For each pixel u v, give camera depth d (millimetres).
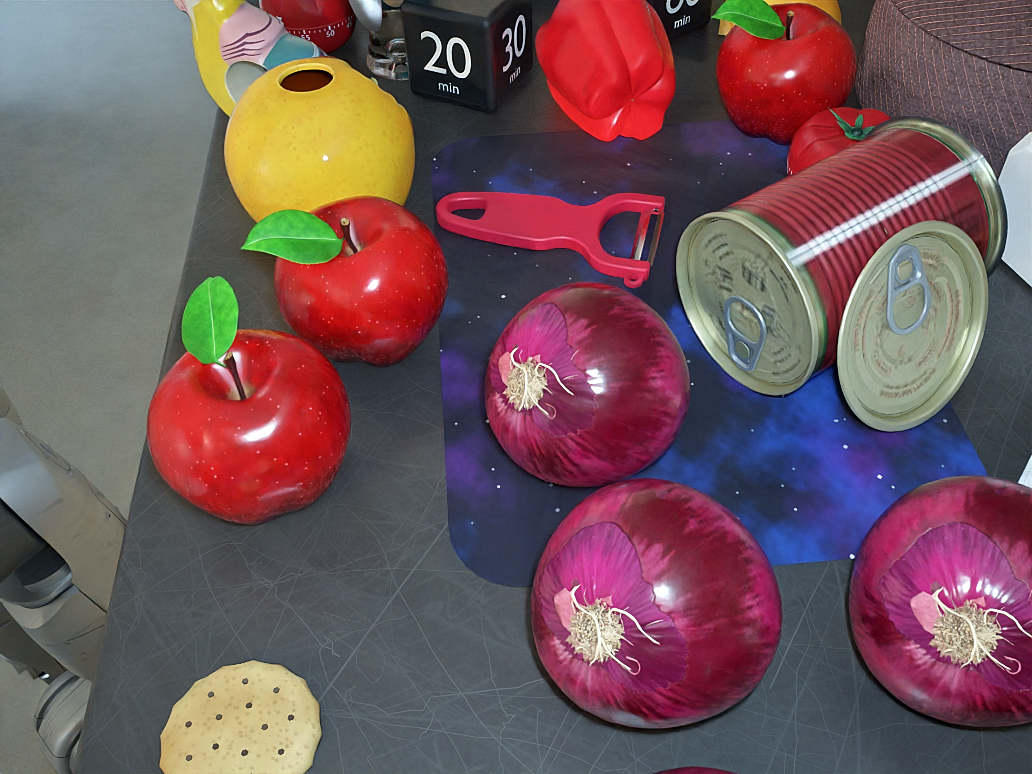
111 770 347
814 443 439
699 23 688
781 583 392
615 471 387
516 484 427
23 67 2392
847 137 522
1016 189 496
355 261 429
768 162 584
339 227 451
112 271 1869
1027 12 534
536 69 663
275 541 410
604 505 327
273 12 651
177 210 1994
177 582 398
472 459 437
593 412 369
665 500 323
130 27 2518
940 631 309
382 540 410
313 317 434
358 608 388
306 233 430
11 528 647
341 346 445
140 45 2454
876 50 593
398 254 432
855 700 359
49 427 1607
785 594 389
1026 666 301
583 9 568
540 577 331
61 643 745
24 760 1234
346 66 505
